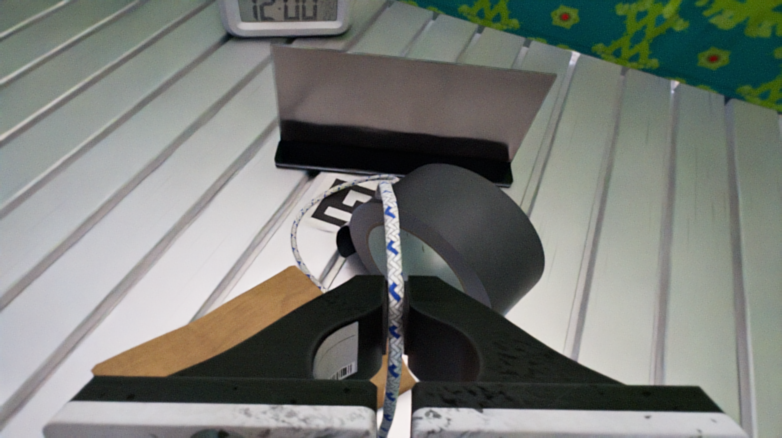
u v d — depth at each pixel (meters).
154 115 0.414
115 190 0.360
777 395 0.316
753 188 0.442
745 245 0.396
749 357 0.333
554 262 0.364
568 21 0.530
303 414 0.062
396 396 0.142
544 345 0.096
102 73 0.445
